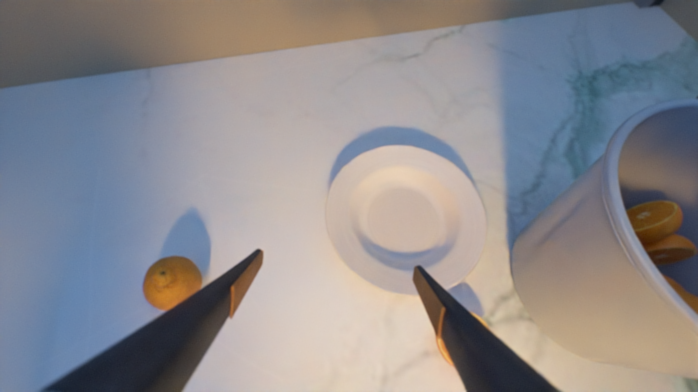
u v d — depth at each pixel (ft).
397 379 1.388
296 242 1.642
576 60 2.353
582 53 2.391
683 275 1.486
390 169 1.739
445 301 0.476
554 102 2.157
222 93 2.064
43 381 1.329
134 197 1.714
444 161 1.733
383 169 1.730
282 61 2.216
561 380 1.414
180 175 1.785
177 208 1.697
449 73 2.235
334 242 1.500
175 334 0.322
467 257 1.506
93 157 1.812
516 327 1.505
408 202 1.727
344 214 1.590
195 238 1.629
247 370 1.379
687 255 1.420
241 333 1.442
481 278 1.601
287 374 1.379
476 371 0.347
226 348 1.413
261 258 0.611
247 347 1.418
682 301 0.793
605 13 2.623
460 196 1.662
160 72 2.121
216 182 1.776
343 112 2.038
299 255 1.613
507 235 1.711
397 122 2.021
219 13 1.939
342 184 1.651
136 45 1.982
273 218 1.696
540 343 1.479
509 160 1.929
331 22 2.179
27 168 1.763
